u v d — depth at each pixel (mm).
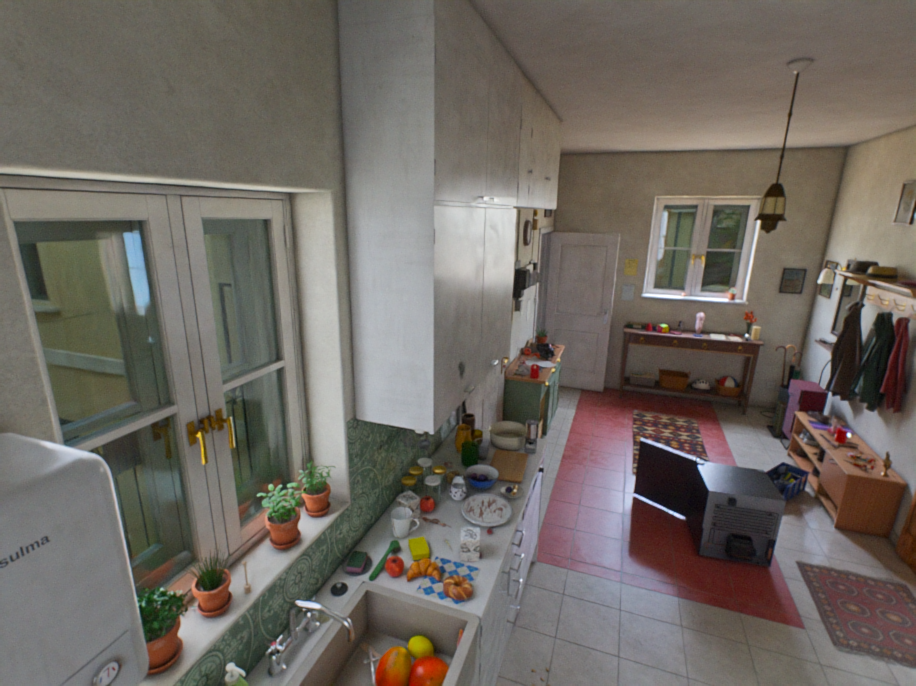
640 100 3066
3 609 585
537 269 5309
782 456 4631
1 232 758
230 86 1145
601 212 5873
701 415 5555
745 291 5592
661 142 4825
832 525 3604
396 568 1796
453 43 1559
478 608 1677
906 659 2510
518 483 2456
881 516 3446
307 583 1677
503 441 2781
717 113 3423
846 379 4152
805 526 3588
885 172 4110
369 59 1501
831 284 4885
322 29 1440
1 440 721
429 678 1505
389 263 1657
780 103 3094
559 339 6271
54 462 661
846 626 2707
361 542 2003
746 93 2854
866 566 3185
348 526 1910
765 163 5181
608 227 5889
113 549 711
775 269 5397
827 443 3902
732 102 3085
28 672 619
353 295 1740
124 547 736
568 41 2035
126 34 906
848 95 2867
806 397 4523
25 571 603
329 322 1713
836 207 5022
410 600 1703
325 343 1742
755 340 5435
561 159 5877
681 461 3584
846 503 3503
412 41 1442
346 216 1668
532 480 2487
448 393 1890
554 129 3545
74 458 674
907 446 3384
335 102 1539
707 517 3167
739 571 3124
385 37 1467
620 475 4253
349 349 1781
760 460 4550
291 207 1646
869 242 4247
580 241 5862
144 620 1167
